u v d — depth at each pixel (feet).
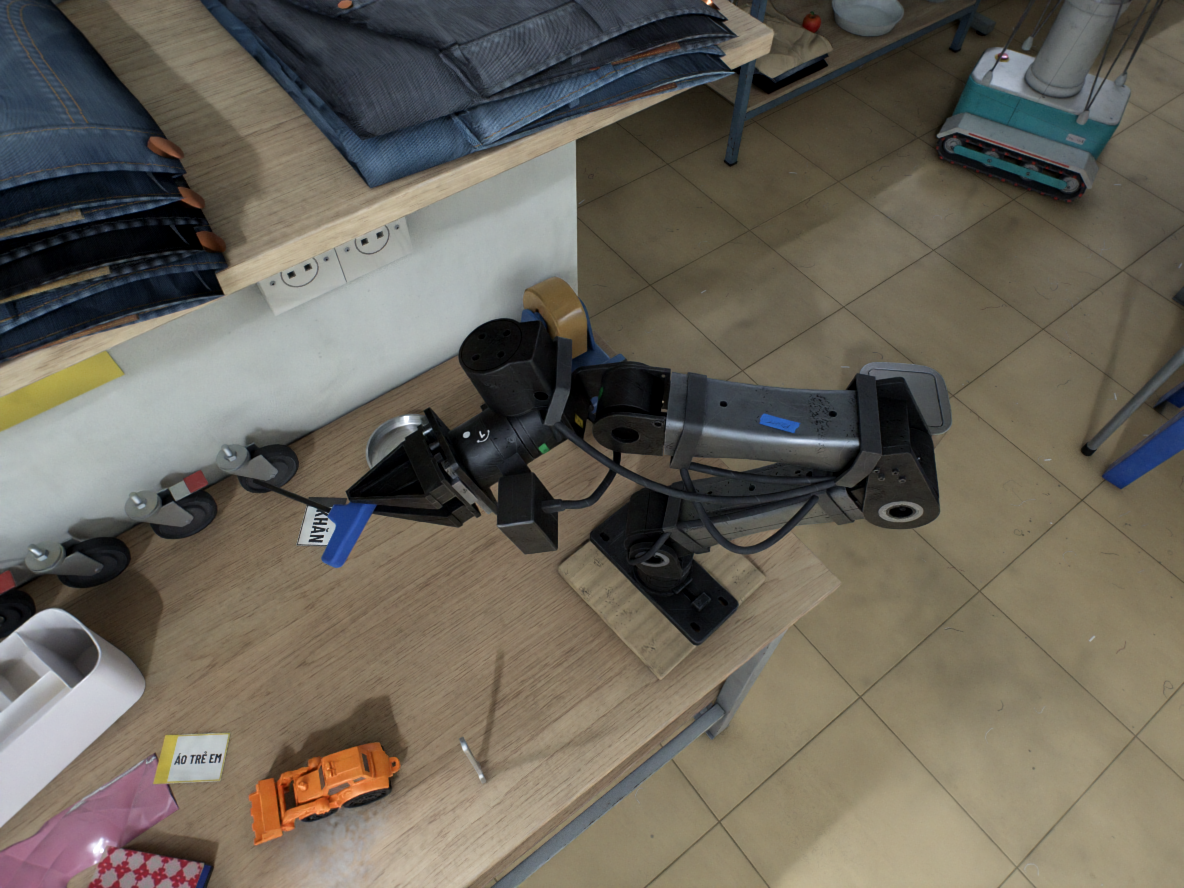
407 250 2.980
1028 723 5.306
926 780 5.095
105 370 2.667
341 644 2.981
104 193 1.182
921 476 2.069
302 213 1.503
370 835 2.625
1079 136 7.979
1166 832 4.951
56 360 1.337
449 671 2.932
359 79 1.430
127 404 2.824
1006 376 6.961
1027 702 5.384
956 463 6.447
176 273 1.366
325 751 2.768
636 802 4.992
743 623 3.055
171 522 3.021
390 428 3.504
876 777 5.100
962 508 6.214
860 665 5.505
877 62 9.655
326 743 2.783
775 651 5.550
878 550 5.999
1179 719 5.339
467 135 1.564
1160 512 6.226
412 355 3.596
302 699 2.866
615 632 3.012
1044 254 7.830
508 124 1.561
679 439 2.133
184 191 1.355
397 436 3.494
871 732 5.256
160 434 3.011
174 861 2.495
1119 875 4.814
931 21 8.974
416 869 2.572
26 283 1.199
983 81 8.074
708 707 5.314
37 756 2.577
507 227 3.401
